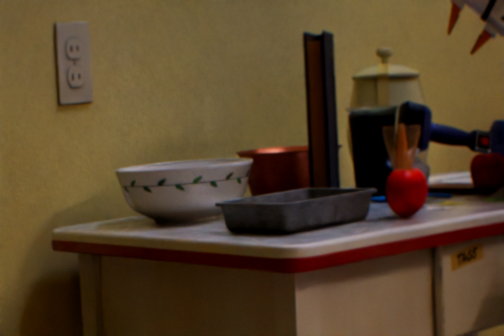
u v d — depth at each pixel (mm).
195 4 2281
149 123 2239
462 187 2156
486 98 2779
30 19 2083
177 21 2260
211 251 1721
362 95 2288
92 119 2168
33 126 2101
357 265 1720
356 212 1805
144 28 2219
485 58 2769
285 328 1669
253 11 2363
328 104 1954
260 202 1859
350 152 2336
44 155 2117
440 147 2695
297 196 1913
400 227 1697
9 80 2068
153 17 2229
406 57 2616
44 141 2115
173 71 2262
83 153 2162
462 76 2725
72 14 2130
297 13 2428
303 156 2120
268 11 2384
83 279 2090
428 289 1809
